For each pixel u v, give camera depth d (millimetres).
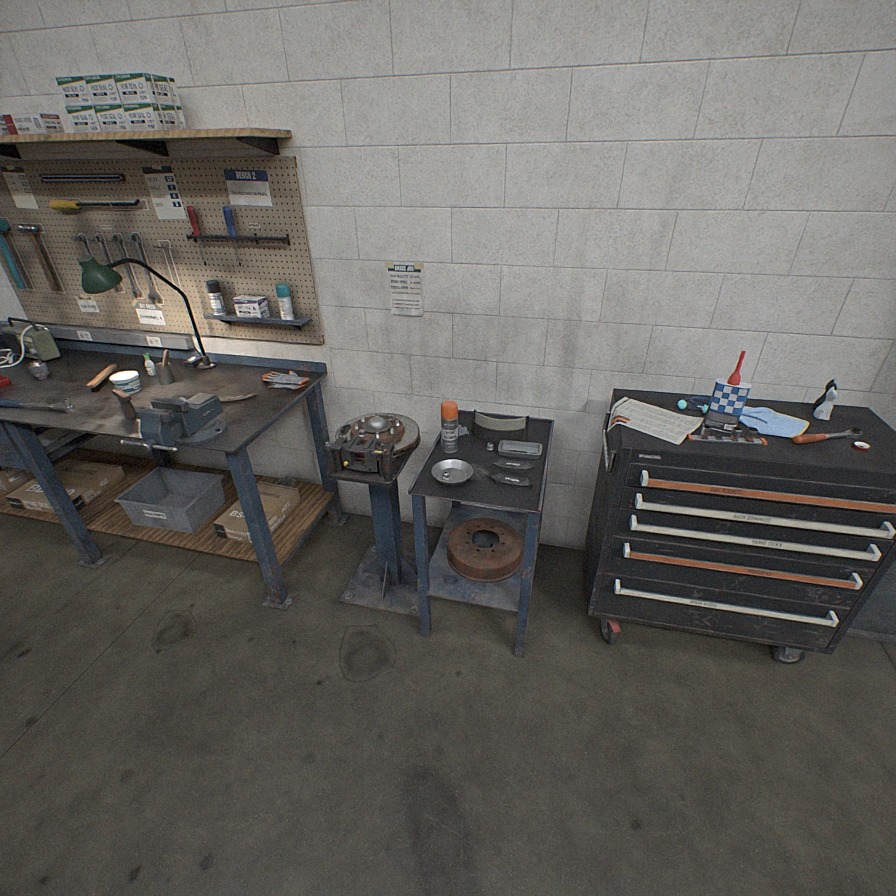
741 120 1499
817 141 1480
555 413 2176
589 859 1436
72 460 2813
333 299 2158
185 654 2046
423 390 2286
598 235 1763
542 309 1951
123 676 1963
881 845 1456
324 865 1433
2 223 2330
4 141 1878
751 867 1415
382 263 2017
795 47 1387
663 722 1777
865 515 1496
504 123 1657
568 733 1748
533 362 2077
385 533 2170
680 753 1685
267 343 2368
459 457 1856
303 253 2060
